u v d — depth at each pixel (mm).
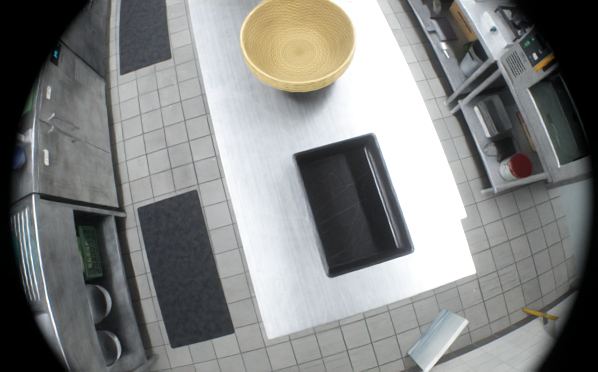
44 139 1301
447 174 449
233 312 1931
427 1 2114
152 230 2019
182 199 2056
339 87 470
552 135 1240
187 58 2253
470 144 2121
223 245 2006
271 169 447
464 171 2086
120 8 2367
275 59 455
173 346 1887
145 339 1897
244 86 471
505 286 1944
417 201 438
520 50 1268
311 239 429
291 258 425
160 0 2366
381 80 472
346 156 444
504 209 2037
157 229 2021
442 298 1937
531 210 2034
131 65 2248
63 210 1367
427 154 450
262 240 430
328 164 442
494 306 1921
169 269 1975
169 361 1872
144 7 2357
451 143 2122
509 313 1910
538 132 1295
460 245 427
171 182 2081
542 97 1302
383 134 456
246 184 444
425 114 466
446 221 433
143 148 2127
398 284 418
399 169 447
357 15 495
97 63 1998
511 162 1737
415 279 419
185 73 2229
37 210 1163
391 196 394
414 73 2220
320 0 428
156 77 2228
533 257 1975
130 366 1678
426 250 426
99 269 1757
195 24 494
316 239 376
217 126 459
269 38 455
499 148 1897
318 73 443
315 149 395
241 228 433
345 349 1888
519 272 1959
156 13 2337
